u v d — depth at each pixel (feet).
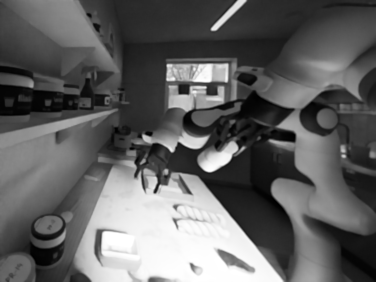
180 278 1.702
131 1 7.333
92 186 3.462
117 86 9.670
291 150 7.509
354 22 0.884
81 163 3.920
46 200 2.442
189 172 11.148
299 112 2.128
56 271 1.710
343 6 0.913
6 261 1.435
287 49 1.102
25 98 1.078
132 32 10.520
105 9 5.798
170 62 12.356
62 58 2.706
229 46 10.922
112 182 3.676
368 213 1.883
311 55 1.000
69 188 3.270
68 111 1.891
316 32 0.979
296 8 7.231
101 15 5.269
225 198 9.050
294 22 8.371
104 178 3.853
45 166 2.380
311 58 1.003
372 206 4.928
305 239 2.210
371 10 0.851
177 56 11.650
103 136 6.297
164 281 1.538
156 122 11.784
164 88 11.759
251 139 1.412
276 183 2.536
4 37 1.582
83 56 2.621
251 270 1.785
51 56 2.425
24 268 1.383
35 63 2.063
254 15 7.932
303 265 2.214
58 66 2.643
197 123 2.017
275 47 10.327
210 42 11.197
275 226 7.056
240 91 10.663
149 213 2.693
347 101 7.334
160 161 2.266
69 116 1.663
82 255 1.901
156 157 2.262
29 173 2.030
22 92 1.053
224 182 10.631
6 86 0.987
